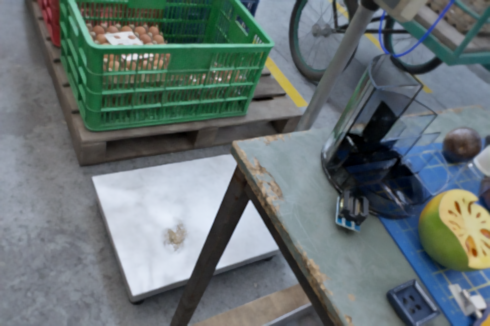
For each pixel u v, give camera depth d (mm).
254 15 1808
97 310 1048
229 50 1276
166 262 1082
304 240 381
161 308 1100
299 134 490
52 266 1091
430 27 1461
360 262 383
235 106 1507
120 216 1136
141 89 1241
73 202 1241
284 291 982
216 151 1575
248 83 1434
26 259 1083
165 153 1483
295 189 424
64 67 1424
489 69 1708
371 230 416
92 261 1132
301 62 2144
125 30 1391
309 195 424
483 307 364
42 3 1582
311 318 948
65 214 1206
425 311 359
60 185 1268
